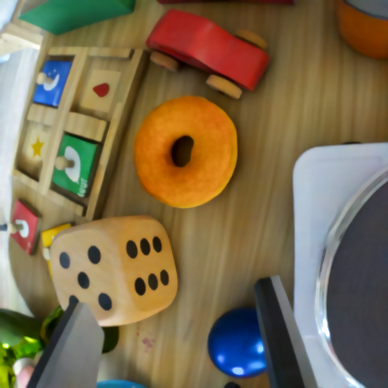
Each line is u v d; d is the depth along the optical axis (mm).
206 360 297
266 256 274
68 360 87
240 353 218
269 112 274
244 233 283
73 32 392
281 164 269
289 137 266
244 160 284
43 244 405
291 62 264
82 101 366
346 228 200
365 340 183
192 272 305
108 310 238
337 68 245
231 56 253
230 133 261
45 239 386
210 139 259
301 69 260
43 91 388
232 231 288
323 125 253
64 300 261
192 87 307
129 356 340
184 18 242
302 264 222
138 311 241
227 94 269
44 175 381
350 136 242
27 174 409
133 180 336
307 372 62
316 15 250
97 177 338
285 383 61
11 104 1676
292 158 265
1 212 1691
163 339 319
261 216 277
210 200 298
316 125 255
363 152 203
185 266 309
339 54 243
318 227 218
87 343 103
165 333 318
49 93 381
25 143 419
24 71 1633
